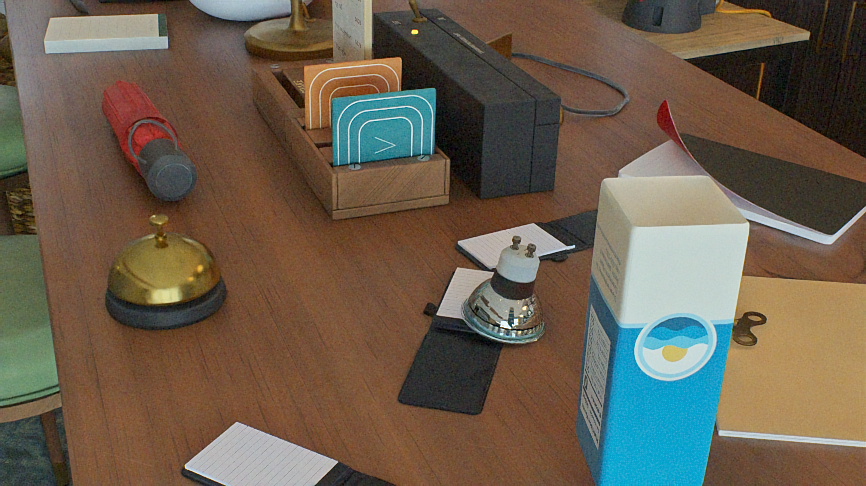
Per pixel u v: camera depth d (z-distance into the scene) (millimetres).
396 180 958
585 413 610
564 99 1247
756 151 1122
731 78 3282
